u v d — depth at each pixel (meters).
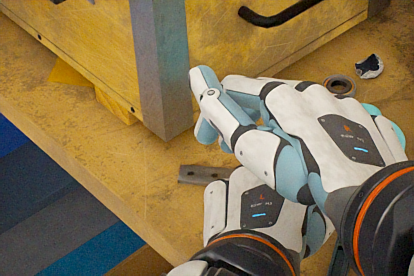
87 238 2.002
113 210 0.876
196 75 0.563
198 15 0.819
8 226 1.757
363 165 0.491
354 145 0.504
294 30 0.917
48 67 0.987
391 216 0.426
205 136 0.601
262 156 0.509
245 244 0.564
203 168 0.868
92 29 0.880
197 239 0.815
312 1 0.854
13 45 1.015
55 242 1.999
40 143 0.938
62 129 0.920
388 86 0.942
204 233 0.643
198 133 0.603
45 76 0.977
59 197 1.809
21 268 1.954
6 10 1.011
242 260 0.552
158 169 0.876
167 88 0.837
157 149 0.895
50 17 0.936
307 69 0.966
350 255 0.457
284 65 0.934
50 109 0.941
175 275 0.509
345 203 0.462
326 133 0.506
